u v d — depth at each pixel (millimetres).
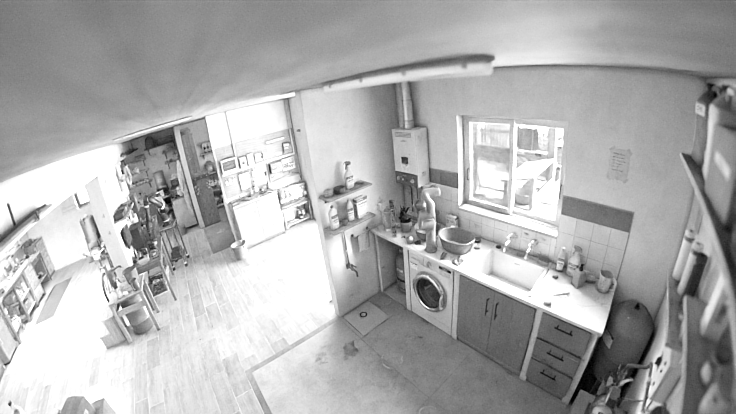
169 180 7100
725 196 347
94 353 2767
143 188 6648
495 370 2342
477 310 2398
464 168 2929
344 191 2856
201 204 6452
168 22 172
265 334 3200
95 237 5551
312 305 3627
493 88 2277
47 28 86
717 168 410
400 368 2581
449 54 858
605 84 1532
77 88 222
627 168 1557
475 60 952
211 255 5212
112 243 3146
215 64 394
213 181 7957
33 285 3638
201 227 6543
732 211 315
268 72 671
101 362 2641
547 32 434
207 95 870
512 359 2189
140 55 221
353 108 2909
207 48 287
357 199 3012
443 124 2842
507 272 2538
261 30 276
